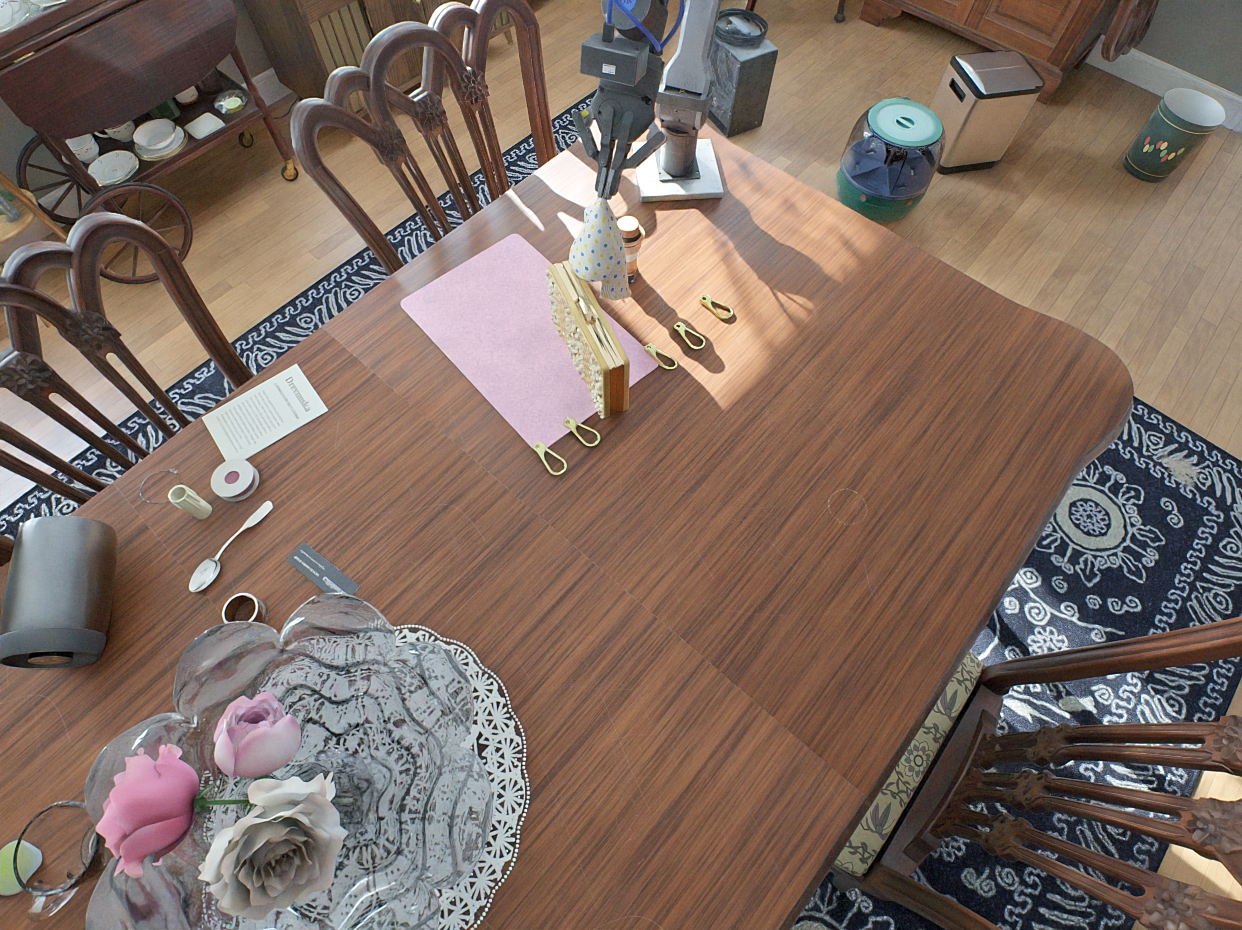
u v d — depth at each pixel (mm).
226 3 1791
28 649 723
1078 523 1737
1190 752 718
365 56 1037
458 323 1059
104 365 955
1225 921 567
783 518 909
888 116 2047
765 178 1221
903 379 1015
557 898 705
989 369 1025
